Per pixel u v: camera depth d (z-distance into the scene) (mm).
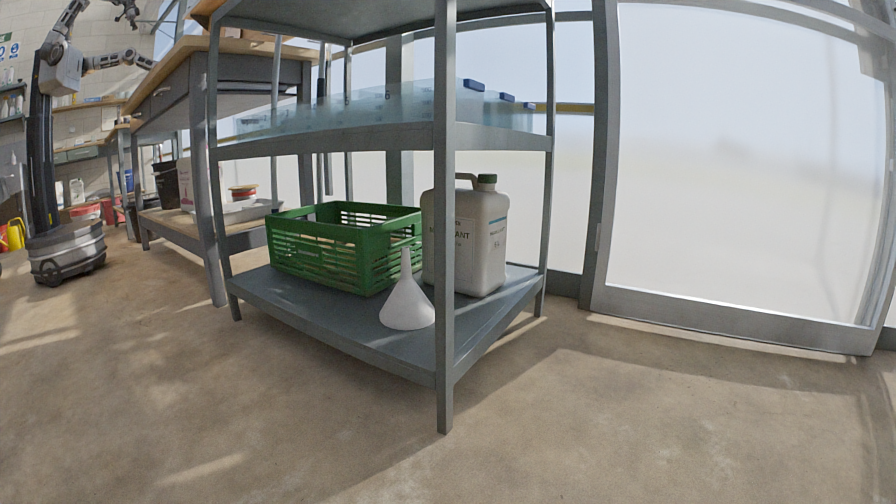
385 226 827
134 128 1339
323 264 854
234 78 931
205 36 753
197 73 806
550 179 907
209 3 1432
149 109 1115
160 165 1437
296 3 741
